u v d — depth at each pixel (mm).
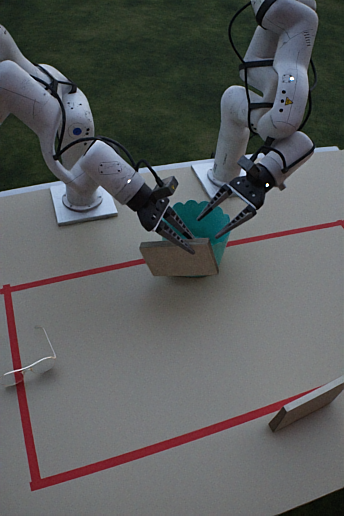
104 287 1111
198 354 1008
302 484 837
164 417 910
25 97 803
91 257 1171
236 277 1159
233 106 1156
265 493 823
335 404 948
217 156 1319
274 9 858
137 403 925
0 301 1065
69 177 908
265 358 1012
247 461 861
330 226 1314
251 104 1107
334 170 1507
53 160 880
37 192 1326
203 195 1360
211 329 1052
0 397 911
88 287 1108
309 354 1025
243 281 1152
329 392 863
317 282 1167
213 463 856
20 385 932
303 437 898
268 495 821
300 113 881
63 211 1257
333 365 1010
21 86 793
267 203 1358
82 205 1258
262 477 843
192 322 1062
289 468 856
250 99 1125
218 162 1328
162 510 795
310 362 1012
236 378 976
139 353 1000
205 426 903
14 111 826
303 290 1147
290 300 1123
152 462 850
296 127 892
